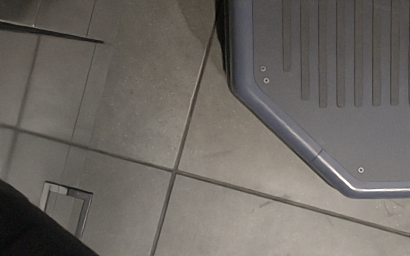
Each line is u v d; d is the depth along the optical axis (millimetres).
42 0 487
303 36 777
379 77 781
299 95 786
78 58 685
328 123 789
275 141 1042
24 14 451
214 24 1027
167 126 1041
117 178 1050
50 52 555
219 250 1061
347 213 1054
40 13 491
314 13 776
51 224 73
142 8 1023
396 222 1054
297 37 779
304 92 784
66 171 807
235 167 1047
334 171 797
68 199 888
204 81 1033
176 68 1032
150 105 1038
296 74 783
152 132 1042
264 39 779
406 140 790
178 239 1060
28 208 72
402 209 1052
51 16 526
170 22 1025
